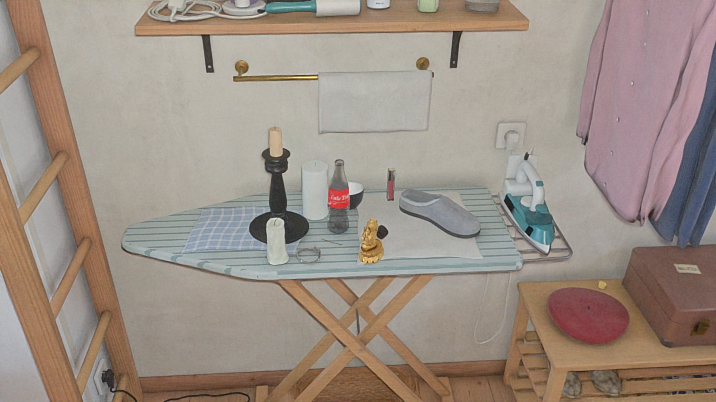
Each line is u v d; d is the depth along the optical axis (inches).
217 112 68.27
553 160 74.62
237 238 65.30
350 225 67.52
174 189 73.12
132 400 84.85
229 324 85.16
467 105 69.93
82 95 66.15
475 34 65.56
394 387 75.25
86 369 68.17
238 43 64.31
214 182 72.99
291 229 66.39
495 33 65.66
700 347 73.63
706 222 56.32
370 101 64.19
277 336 87.00
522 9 64.48
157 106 67.41
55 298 61.39
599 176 65.51
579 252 82.62
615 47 61.18
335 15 57.11
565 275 84.63
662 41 51.79
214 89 66.82
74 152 64.31
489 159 73.92
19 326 63.81
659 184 53.90
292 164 72.42
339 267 61.39
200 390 90.95
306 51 65.27
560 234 67.61
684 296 72.37
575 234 80.93
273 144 60.38
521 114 71.01
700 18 47.03
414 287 68.70
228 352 88.00
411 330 88.19
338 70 66.64
